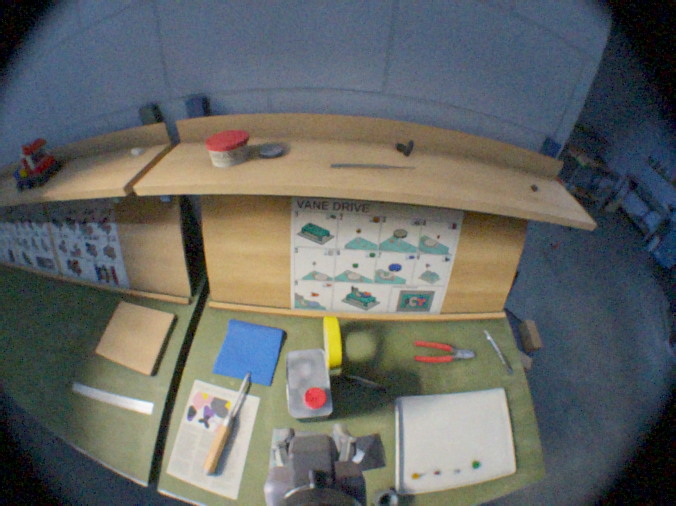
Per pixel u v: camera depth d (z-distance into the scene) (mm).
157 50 322
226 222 560
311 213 551
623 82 1616
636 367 1073
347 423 450
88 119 403
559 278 1836
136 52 315
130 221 559
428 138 436
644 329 1321
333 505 68
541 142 427
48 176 373
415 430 434
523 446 374
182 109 426
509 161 447
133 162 395
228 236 572
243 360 529
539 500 658
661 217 1973
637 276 1877
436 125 445
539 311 1587
